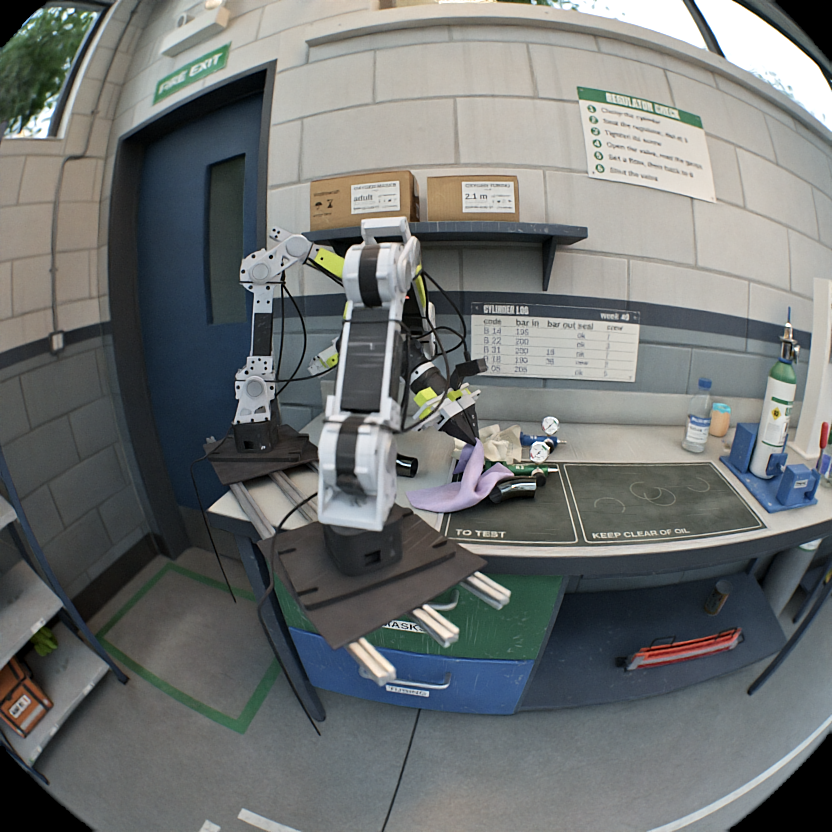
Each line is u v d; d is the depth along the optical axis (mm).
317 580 423
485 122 830
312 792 609
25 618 515
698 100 624
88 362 1245
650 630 896
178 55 862
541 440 848
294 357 1135
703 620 849
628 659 778
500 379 1031
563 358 972
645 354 922
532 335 973
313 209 816
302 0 740
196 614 1307
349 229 798
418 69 805
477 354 1017
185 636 1168
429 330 723
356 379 466
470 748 798
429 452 855
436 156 887
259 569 681
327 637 347
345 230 800
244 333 1318
